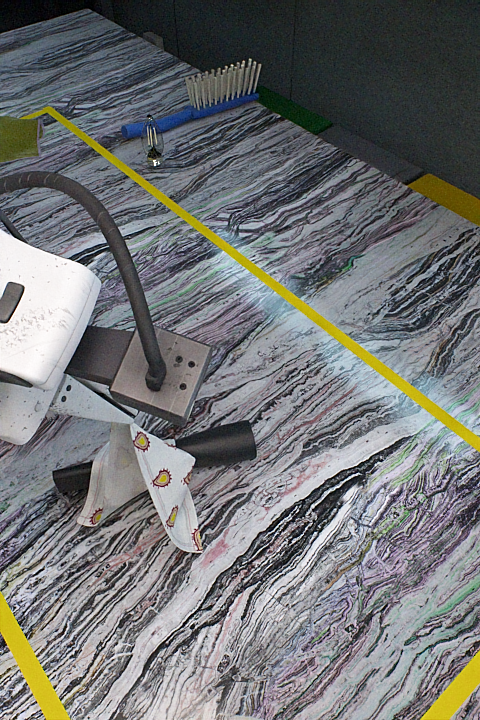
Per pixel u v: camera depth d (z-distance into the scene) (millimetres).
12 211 918
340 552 564
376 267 823
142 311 256
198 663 503
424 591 539
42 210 919
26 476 621
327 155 1007
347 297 785
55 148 1034
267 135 1052
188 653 509
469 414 663
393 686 490
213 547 569
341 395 682
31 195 945
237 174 974
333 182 956
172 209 915
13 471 625
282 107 1764
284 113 1741
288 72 1823
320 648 510
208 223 892
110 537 577
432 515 586
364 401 676
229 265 830
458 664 500
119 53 1277
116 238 254
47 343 283
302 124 1699
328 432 650
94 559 563
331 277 811
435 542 568
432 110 1501
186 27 2098
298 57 1761
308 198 929
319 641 513
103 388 447
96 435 652
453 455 629
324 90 1747
